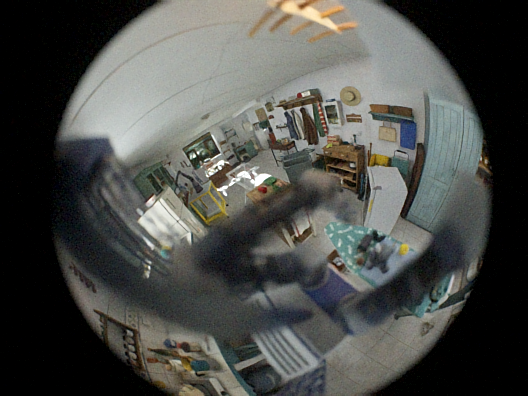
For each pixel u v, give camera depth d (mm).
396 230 1248
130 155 970
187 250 184
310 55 812
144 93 344
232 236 180
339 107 1620
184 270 146
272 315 105
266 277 242
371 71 800
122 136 495
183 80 535
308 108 2232
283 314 135
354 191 2200
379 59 75
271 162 4801
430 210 759
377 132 1402
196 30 149
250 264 263
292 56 804
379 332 443
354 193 2166
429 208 771
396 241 520
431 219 757
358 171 1867
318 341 255
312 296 408
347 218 245
